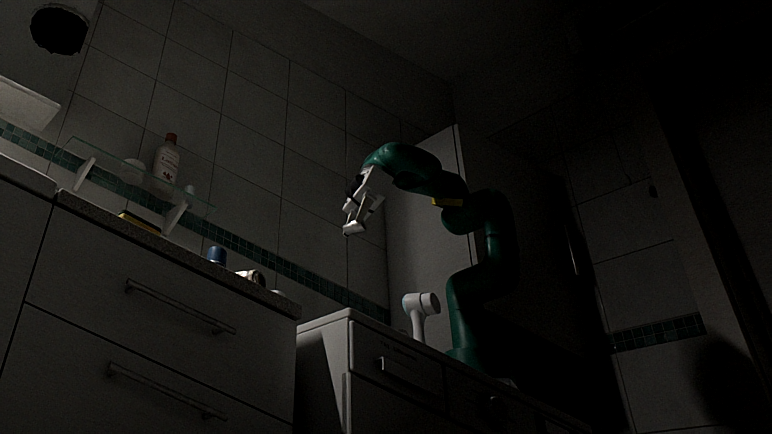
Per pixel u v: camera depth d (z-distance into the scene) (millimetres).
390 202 2362
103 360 1197
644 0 2237
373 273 2195
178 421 1189
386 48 2931
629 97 2169
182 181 2104
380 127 2611
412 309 1485
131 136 2124
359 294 2126
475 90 2817
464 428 1289
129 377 1158
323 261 2144
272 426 1251
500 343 1939
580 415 1848
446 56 2874
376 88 2750
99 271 1288
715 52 2058
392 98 2754
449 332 1900
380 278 2195
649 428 1712
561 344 1876
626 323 1874
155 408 1186
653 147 2025
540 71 2559
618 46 2248
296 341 1434
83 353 1191
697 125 2036
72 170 1973
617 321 1897
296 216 2203
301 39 2738
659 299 1828
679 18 2121
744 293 1712
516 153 2472
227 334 1319
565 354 1889
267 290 1398
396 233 2265
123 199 1986
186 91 2321
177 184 2090
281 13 2782
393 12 2791
